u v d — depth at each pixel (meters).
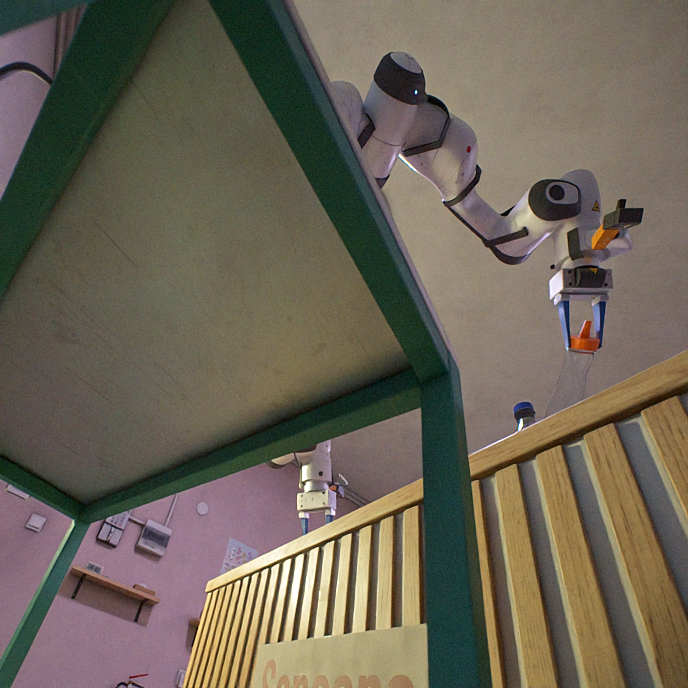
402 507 0.563
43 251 0.392
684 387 0.328
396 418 3.232
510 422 3.003
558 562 0.361
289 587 0.759
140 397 0.541
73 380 0.544
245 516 3.366
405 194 1.994
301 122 0.242
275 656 0.677
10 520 2.368
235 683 0.769
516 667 0.354
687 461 0.305
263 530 3.422
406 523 0.544
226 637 0.890
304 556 0.748
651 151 1.677
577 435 0.392
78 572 2.393
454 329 2.508
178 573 2.847
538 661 0.334
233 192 0.312
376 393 0.417
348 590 0.594
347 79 1.708
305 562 0.744
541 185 0.780
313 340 0.405
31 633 0.750
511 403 2.862
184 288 0.390
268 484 3.645
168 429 0.586
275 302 0.380
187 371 0.481
